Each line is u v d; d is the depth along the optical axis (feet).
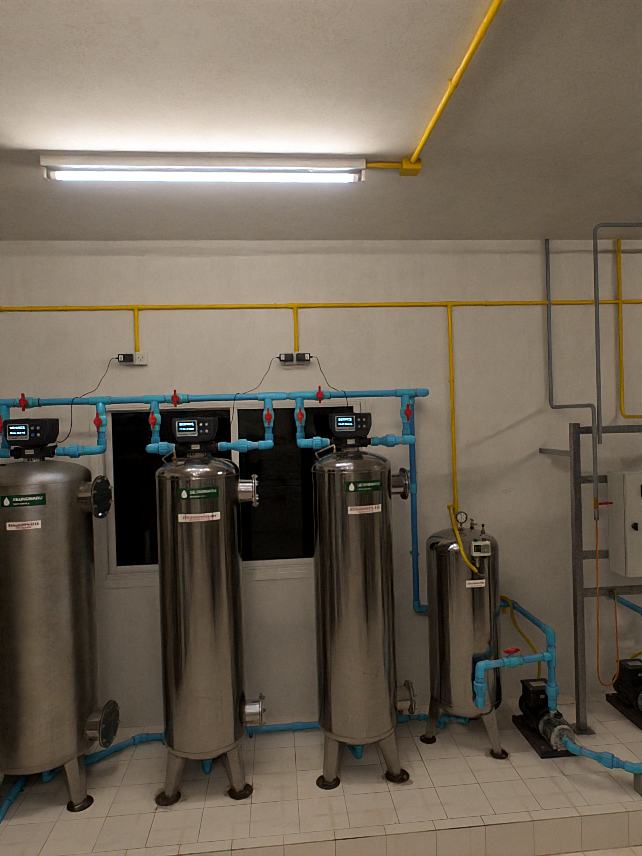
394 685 8.865
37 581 8.059
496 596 9.441
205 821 7.946
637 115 6.492
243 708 8.737
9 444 8.447
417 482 10.914
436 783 8.619
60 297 10.282
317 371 10.717
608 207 9.415
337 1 4.577
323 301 10.714
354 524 8.476
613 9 4.762
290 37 4.992
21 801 8.487
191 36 4.941
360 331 10.783
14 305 10.211
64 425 10.311
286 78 5.590
